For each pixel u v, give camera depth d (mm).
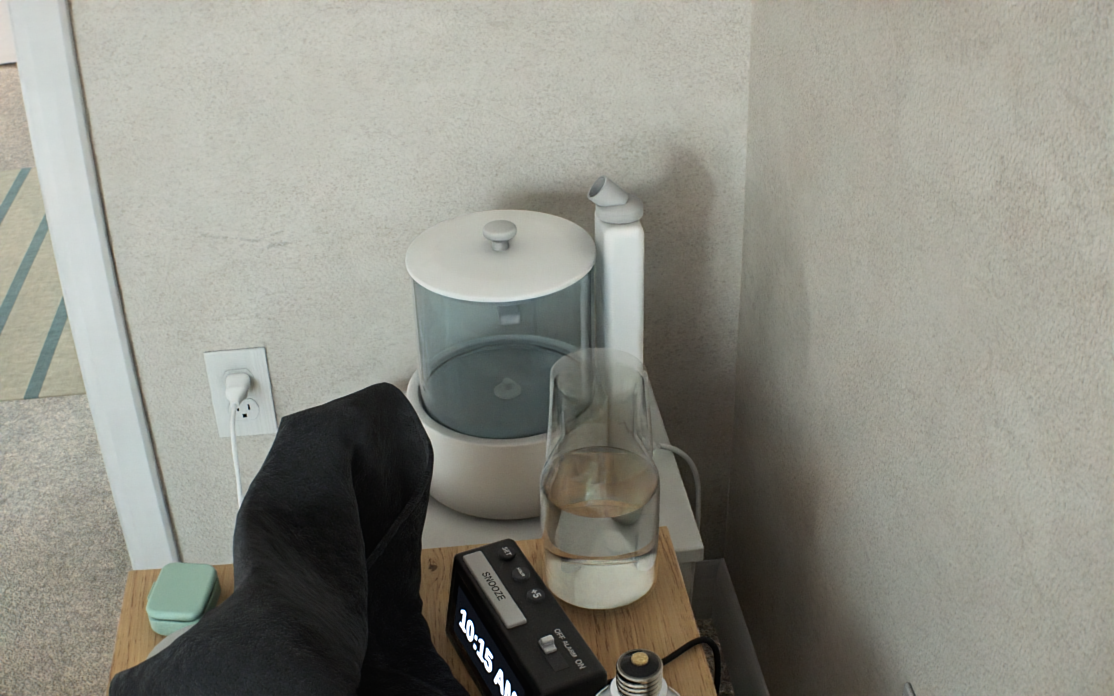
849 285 1072
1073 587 694
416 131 1322
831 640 1198
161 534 1530
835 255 1102
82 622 1711
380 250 1388
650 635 936
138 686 698
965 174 807
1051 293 701
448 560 1013
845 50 1017
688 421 1550
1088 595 676
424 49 1278
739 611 1584
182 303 1391
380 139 1322
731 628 1593
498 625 849
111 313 1369
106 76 1248
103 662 1646
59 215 1306
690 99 1338
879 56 941
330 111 1300
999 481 794
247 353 1427
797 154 1187
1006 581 790
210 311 1401
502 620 850
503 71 1300
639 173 1376
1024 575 762
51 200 1298
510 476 1187
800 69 1147
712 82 1331
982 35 754
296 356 1443
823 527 1204
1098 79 618
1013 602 780
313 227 1364
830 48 1055
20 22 1195
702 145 1367
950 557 886
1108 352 639
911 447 953
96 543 1855
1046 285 707
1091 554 671
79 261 1333
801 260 1208
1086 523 675
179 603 935
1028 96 703
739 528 1565
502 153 1346
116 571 1802
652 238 1418
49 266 2598
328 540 850
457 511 1239
